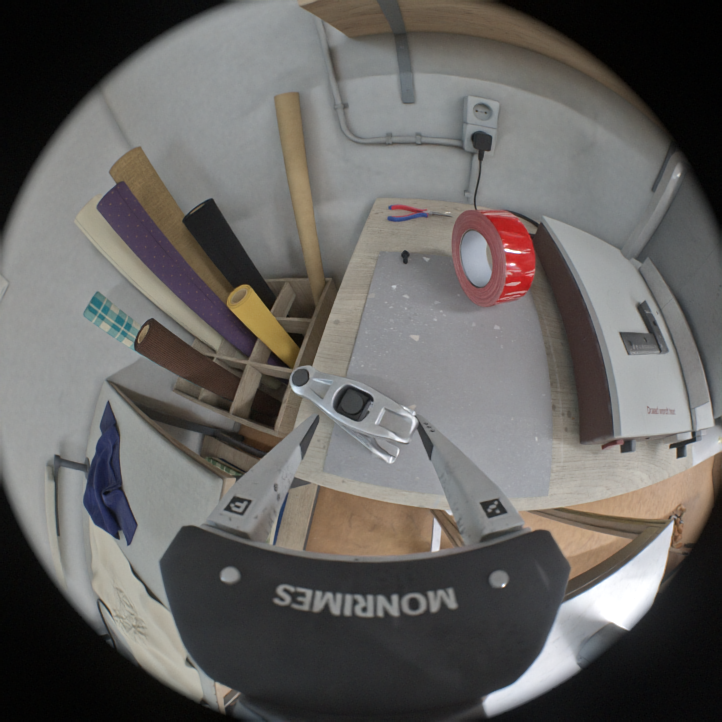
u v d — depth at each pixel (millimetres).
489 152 261
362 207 522
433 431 136
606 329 149
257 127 297
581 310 190
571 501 145
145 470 241
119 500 204
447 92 185
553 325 252
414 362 261
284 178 452
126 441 274
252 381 672
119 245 272
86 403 315
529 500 164
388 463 214
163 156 299
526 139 212
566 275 219
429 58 118
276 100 211
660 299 126
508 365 238
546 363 228
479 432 212
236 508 61
